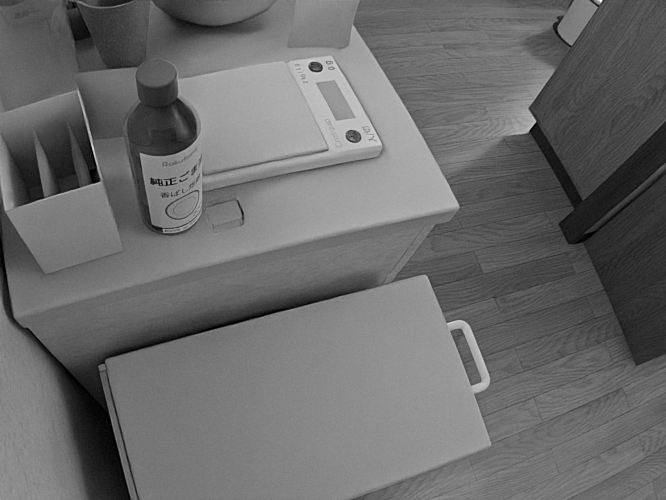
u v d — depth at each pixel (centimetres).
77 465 60.1
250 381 57.1
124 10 44.1
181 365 57.6
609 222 129.5
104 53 50.8
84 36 53.3
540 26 173.5
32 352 53.3
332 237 48.2
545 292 139.1
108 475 80.2
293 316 59.0
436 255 142.0
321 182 49.4
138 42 49.8
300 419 55.9
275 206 48.6
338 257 54.3
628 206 120.1
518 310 137.5
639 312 126.6
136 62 52.8
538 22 174.2
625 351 134.0
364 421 55.8
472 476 125.2
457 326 59.1
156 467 54.7
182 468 54.6
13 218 37.4
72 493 53.6
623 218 123.4
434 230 144.2
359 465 54.5
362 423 55.7
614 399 130.0
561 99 132.3
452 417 55.8
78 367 64.9
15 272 47.0
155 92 31.8
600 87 115.2
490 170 150.6
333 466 54.5
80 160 40.4
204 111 48.3
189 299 54.4
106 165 50.1
